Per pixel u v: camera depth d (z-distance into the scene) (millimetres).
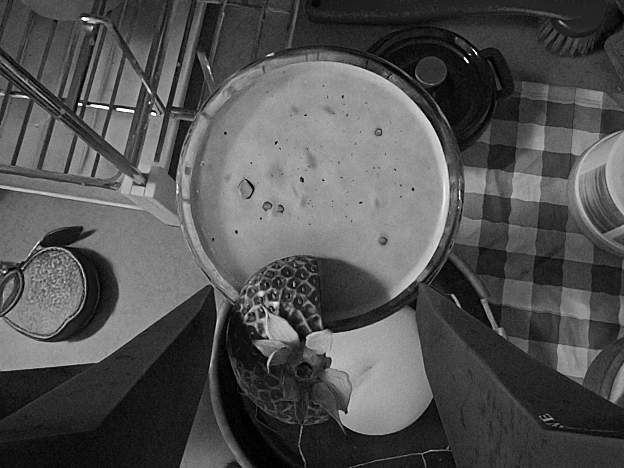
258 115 130
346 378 109
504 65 363
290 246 131
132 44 432
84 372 86
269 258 131
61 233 389
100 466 73
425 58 334
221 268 130
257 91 130
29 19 390
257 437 346
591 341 367
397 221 131
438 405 110
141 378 84
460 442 100
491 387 84
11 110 425
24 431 69
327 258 131
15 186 405
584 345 367
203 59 256
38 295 372
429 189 131
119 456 78
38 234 405
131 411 81
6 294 372
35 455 59
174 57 428
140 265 396
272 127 130
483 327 100
